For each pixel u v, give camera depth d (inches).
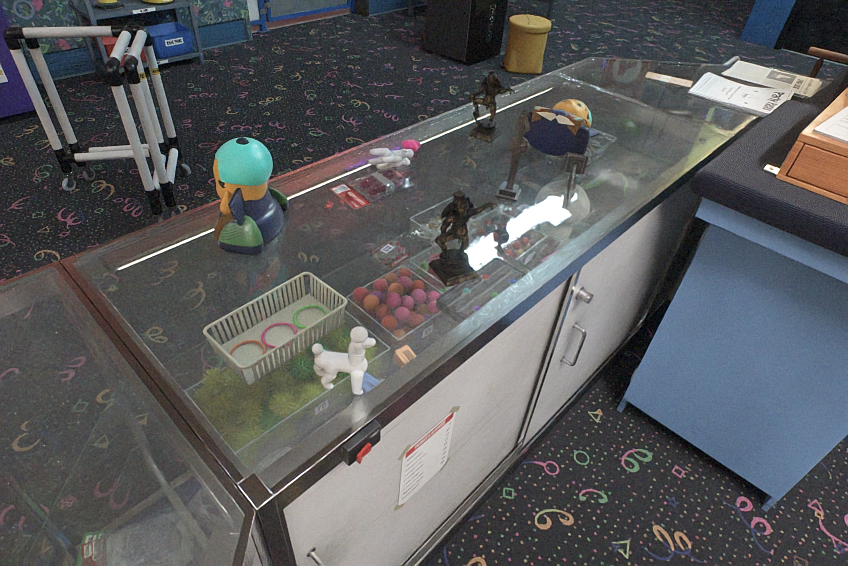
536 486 67.31
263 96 153.73
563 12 246.61
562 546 61.84
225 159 36.43
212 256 97.78
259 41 189.95
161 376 30.49
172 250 98.39
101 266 39.10
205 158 124.74
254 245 38.71
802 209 42.71
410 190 119.46
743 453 64.17
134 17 159.43
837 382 52.75
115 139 129.05
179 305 87.73
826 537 64.57
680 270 82.10
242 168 36.46
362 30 207.12
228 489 25.70
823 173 43.67
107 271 39.63
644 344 87.41
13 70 126.13
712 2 281.08
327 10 213.90
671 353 65.06
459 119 60.35
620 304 63.77
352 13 223.22
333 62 178.36
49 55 149.66
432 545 54.69
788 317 53.30
